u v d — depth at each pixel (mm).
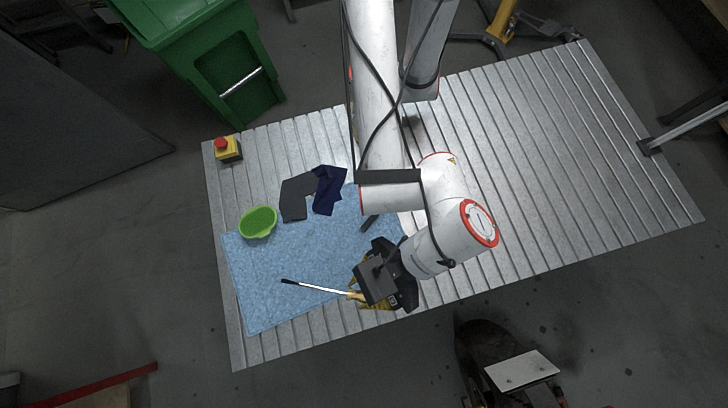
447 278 824
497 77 1017
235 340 791
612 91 989
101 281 1589
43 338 1511
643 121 1790
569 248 840
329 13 2107
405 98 805
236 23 1248
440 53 657
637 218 861
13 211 1721
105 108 1363
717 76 1864
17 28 1799
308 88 1922
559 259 832
